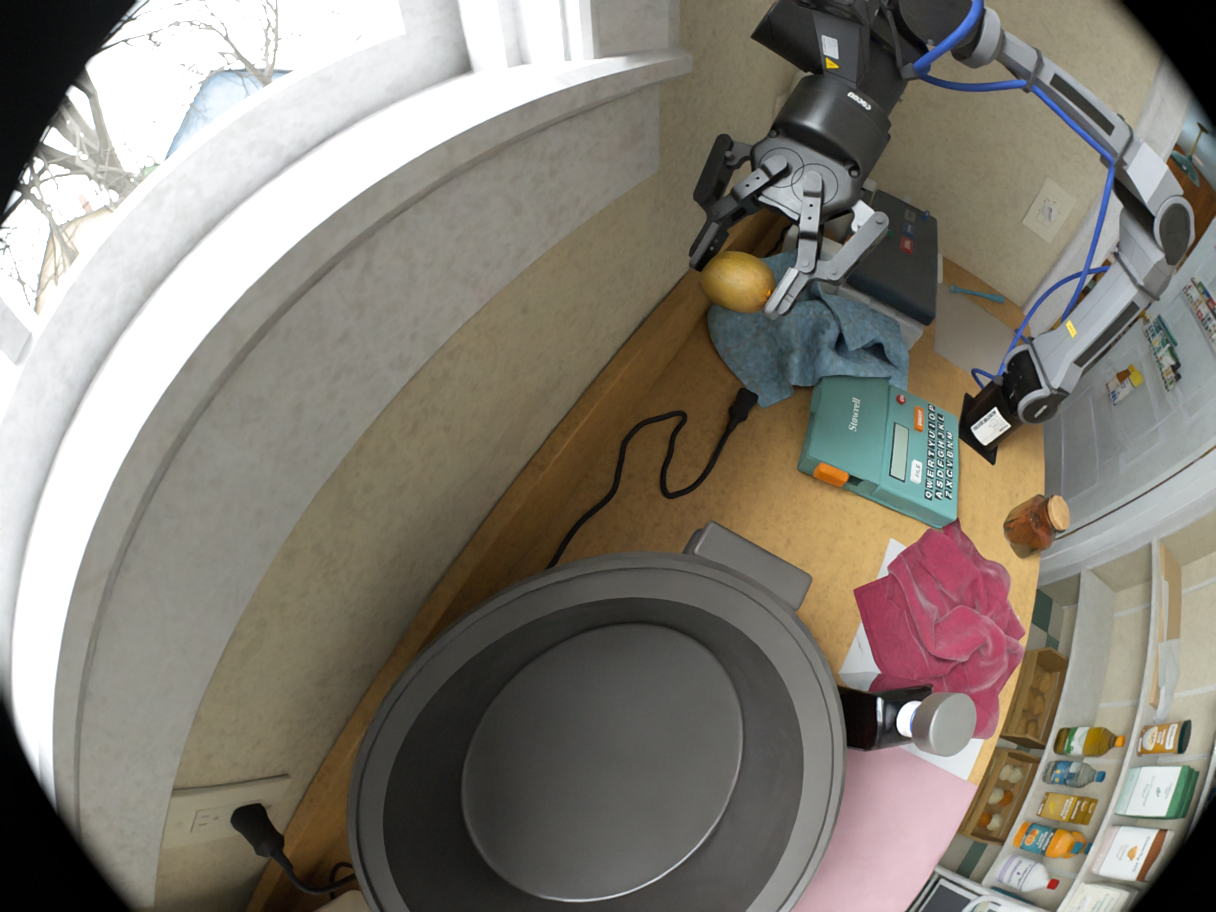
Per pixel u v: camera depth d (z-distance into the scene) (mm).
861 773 275
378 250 117
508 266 183
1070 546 918
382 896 117
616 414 416
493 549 312
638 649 303
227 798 110
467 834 224
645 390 461
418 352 162
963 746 144
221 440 90
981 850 652
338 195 83
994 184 437
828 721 171
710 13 183
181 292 70
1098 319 201
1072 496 991
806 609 358
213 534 96
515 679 292
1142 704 316
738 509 407
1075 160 267
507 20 117
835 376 430
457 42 135
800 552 384
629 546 393
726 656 270
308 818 185
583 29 121
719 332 489
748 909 125
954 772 256
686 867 208
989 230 516
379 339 139
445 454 236
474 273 166
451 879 169
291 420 116
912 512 379
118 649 52
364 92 118
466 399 230
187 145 61
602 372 375
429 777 206
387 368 150
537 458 337
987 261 568
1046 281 478
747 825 196
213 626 101
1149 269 116
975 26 79
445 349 194
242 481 103
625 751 266
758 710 240
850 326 448
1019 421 352
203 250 83
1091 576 817
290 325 100
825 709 175
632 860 220
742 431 447
